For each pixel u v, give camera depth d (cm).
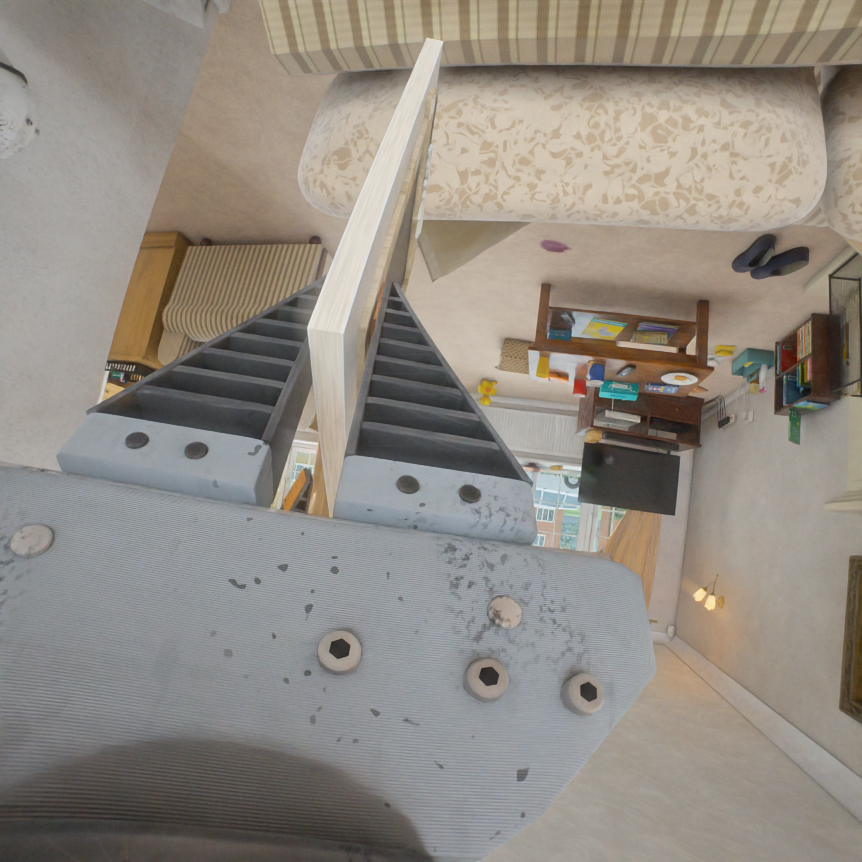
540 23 49.3
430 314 344.0
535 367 292.1
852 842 157.6
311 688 6.2
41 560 6.5
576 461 515.6
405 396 12.3
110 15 92.9
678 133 54.3
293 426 12.0
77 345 97.5
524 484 10.3
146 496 7.8
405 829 5.3
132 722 5.4
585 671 7.3
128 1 96.2
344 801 5.3
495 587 8.1
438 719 6.3
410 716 6.3
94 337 101.6
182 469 8.6
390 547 8.2
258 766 5.4
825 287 209.9
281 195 219.7
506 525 9.5
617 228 208.9
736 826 156.9
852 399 203.5
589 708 6.6
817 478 250.7
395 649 6.9
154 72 104.6
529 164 60.1
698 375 256.8
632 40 48.9
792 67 57.4
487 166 61.4
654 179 58.0
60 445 96.4
